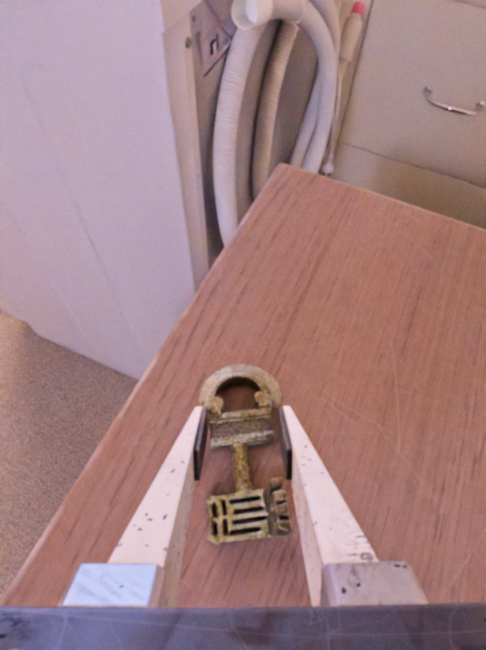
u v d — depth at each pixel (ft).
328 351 0.632
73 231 1.879
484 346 0.645
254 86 1.626
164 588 0.260
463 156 2.978
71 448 3.161
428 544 0.500
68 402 3.347
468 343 0.647
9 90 1.307
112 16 0.964
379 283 0.702
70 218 1.797
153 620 0.195
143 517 0.323
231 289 0.686
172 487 0.364
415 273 0.715
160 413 0.575
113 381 3.452
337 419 0.578
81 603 0.234
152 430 0.562
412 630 0.190
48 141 1.443
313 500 0.345
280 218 0.772
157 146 1.245
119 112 1.197
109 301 2.362
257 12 1.103
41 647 0.182
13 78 1.257
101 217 1.708
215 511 0.513
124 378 3.469
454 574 0.484
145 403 0.582
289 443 0.456
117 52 1.038
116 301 2.331
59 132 1.389
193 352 0.625
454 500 0.527
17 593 0.461
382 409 0.587
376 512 0.518
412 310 0.676
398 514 0.517
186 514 0.389
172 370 0.609
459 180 3.142
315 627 0.192
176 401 0.585
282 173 0.837
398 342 0.644
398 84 2.781
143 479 0.530
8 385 3.404
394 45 2.604
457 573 0.485
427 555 0.494
